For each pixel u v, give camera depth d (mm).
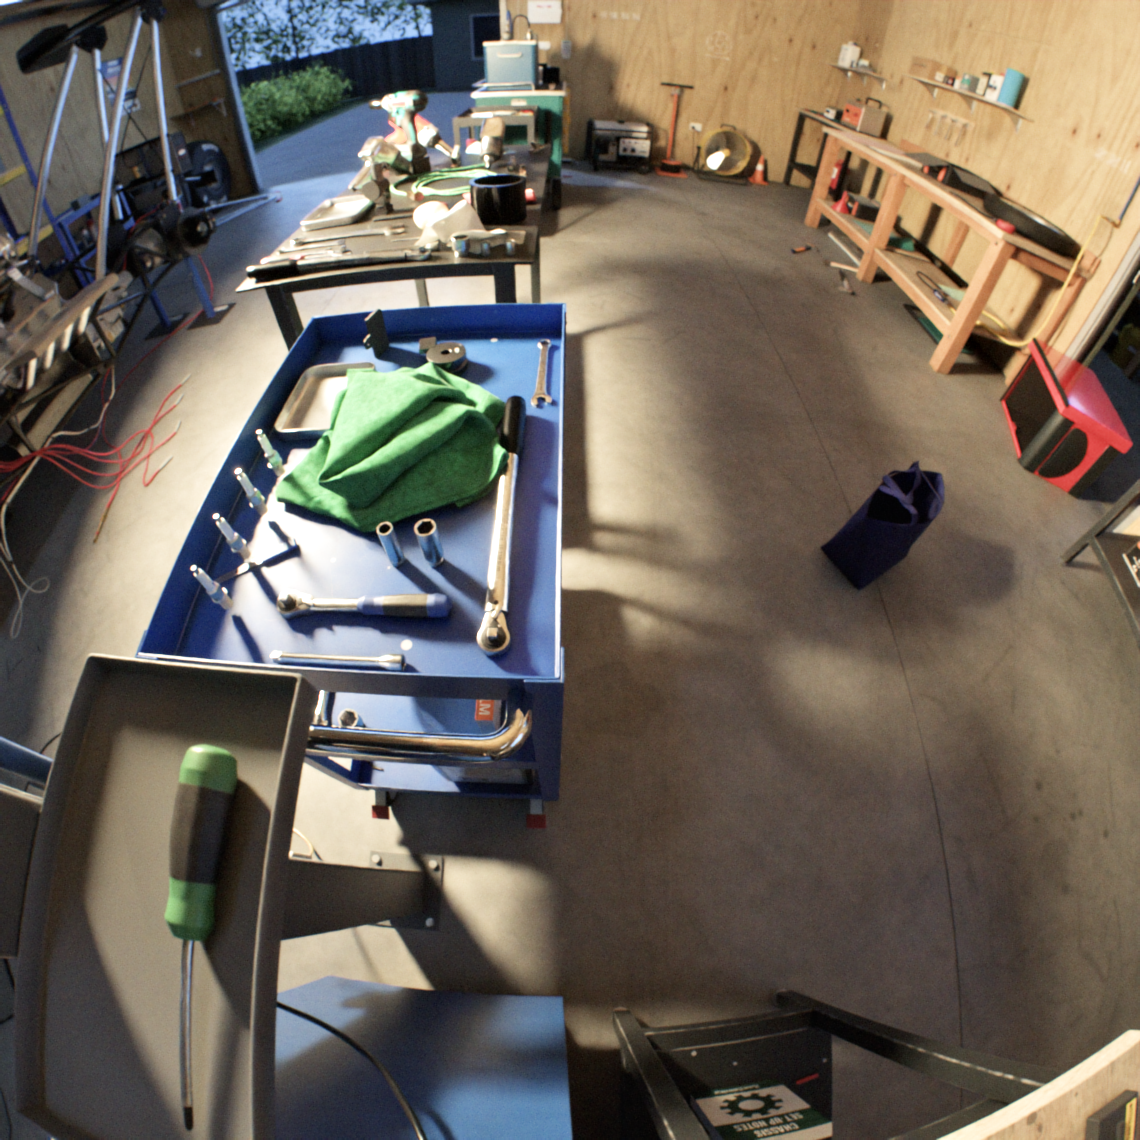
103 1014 146
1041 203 1762
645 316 2386
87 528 1600
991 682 1339
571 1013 898
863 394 2127
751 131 3970
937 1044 425
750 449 1858
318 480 567
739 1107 563
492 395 708
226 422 1924
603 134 3821
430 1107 327
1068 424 1643
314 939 952
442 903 1028
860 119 2816
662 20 3055
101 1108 113
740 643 1415
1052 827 1062
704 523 1649
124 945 171
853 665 1378
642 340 2252
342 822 1116
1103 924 861
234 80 3178
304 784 1160
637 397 2002
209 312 2476
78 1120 104
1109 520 1348
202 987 168
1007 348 2357
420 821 1132
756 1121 504
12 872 156
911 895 1012
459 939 984
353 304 2467
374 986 774
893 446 1930
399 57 10087
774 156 4175
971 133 2083
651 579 1526
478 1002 745
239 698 255
